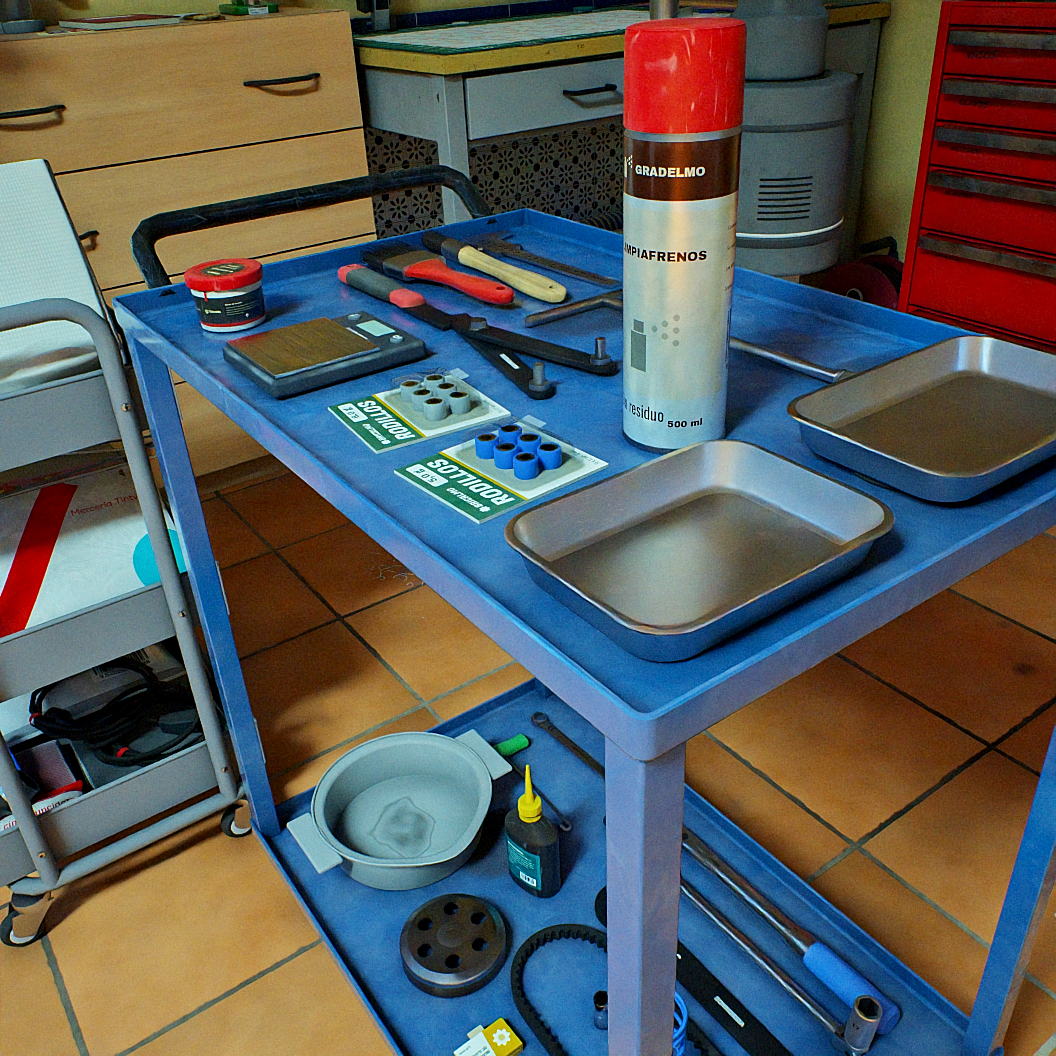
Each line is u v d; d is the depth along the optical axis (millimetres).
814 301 825
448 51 1882
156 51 1829
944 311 2072
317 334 789
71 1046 1140
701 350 589
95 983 1208
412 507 580
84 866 1248
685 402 604
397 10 2460
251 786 1176
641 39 515
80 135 1811
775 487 555
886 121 2577
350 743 1550
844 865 1305
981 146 1893
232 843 1387
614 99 2094
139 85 1834
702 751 1497
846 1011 997
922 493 540
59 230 1177
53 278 1163
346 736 1564
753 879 1140
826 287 2673
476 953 1042
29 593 1143
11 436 1017
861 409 639
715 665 443
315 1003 1171
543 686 1416
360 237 2206
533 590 501
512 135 2007
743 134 1832
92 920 1288
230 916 1282
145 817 1297
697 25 507
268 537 2106
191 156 1935
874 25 2460
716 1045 973
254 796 1185
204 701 1252
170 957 1234
